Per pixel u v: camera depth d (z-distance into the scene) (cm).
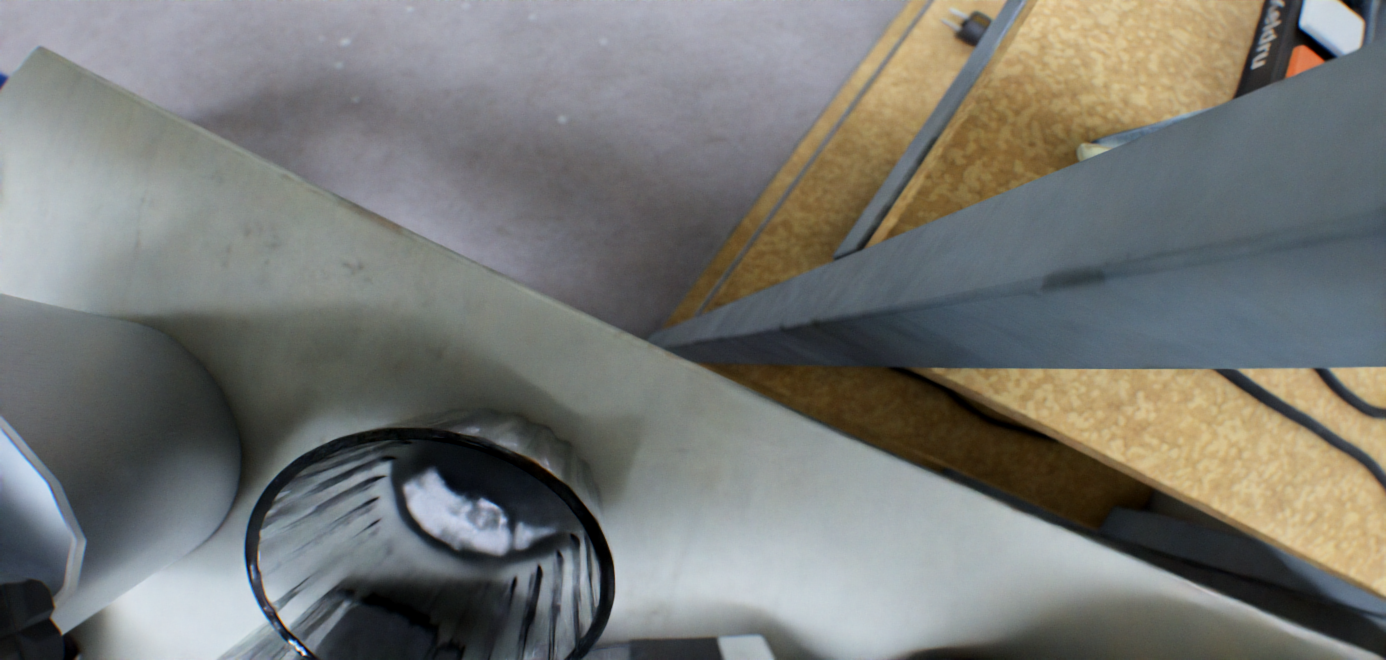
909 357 23.6
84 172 22.2
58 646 8.0
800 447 24.5
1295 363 9.7
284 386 22.6
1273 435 26.9
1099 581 25.4
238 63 109.6
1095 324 12.7
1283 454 26.9
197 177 22.8
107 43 106.6
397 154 111.9
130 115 22.6
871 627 24.2
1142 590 25.6
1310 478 27.0
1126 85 27.3
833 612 24.1
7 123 21.8
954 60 70.0
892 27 110.7
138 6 107.8
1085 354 14.7
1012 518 25.1
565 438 23.6
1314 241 6.8
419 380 23.2
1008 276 13.6
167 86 107.7
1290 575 43.5
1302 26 23.9
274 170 23.2
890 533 24.6
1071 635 25.1
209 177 22.8
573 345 23.9
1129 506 68.3
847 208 67.2
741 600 23.8
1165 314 10.7
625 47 117.7
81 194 22.1
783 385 65.2
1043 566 25.1
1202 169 9.4
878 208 28.2
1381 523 27.6
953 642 24.5
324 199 23.3
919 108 69.0
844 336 25.1
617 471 23.7
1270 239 7.4
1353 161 6.5
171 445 15.9
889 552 24.5
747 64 119.8
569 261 113.7
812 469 24.4
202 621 21.4
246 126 109.1
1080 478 67.9
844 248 29.0
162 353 19.6
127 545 12.0
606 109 116.4
